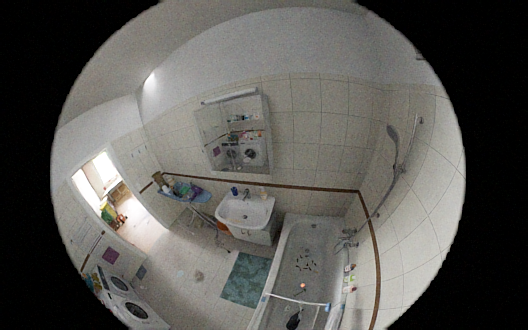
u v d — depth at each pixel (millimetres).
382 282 204
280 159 997
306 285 868
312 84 570
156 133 1291
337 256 871
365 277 376
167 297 705
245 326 513
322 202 1135
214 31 399
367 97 464
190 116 983
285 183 1136
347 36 219
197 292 910
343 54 345
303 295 764
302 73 542
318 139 790
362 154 715
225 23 338
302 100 662
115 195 2675
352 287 406
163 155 1538
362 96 479
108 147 785
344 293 453
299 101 672
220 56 572
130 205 2579
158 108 1024
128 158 1158
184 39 409
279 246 1033
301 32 327
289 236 1239
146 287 711
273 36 401
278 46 453
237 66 615
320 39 326
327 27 226
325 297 614
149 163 1554
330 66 447
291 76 578
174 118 1048
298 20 249
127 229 1728
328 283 743
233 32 408
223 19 289
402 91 198
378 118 507
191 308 659
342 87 505
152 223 1995
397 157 307
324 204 1143
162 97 914
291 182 1107
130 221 1980
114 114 742
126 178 1142
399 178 371
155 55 433
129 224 1884
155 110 1054
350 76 431
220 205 1276
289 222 1264
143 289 647
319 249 1231
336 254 909
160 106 998
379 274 270
